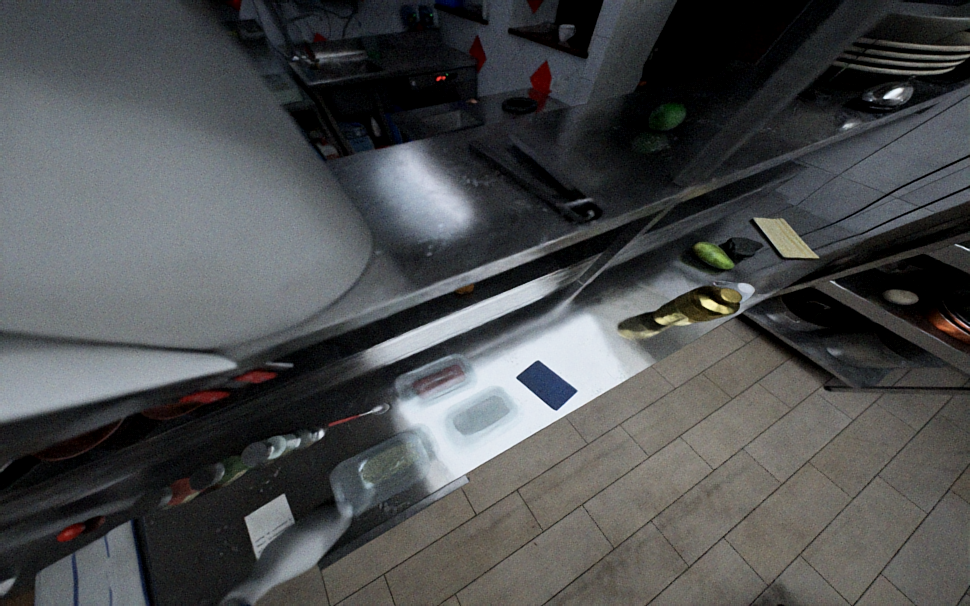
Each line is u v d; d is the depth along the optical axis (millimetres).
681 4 2304
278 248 193
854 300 1097
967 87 670
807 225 950
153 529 478
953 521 1093
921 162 780
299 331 264
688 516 1100
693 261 850
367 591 977
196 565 452
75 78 93
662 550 1041
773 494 1142
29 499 465
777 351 1516
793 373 1444
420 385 607
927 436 1271
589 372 643
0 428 214
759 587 984
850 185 914
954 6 573
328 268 248
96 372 174
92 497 504
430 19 2099
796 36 1109
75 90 94
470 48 2066
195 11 126
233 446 553
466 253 325
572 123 527
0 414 138
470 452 547
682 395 1377
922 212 828
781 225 939
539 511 1108
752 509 1113
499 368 649
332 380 631
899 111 564
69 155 100
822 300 1404
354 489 512
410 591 977
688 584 988
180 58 117
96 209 114
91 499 502
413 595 971
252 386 513
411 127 1446
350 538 472
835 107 574
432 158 451
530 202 383
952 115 705
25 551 461
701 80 665
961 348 951
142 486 514
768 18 1915
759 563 1021
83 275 129
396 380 632
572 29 1435
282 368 325
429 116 1519
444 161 446
